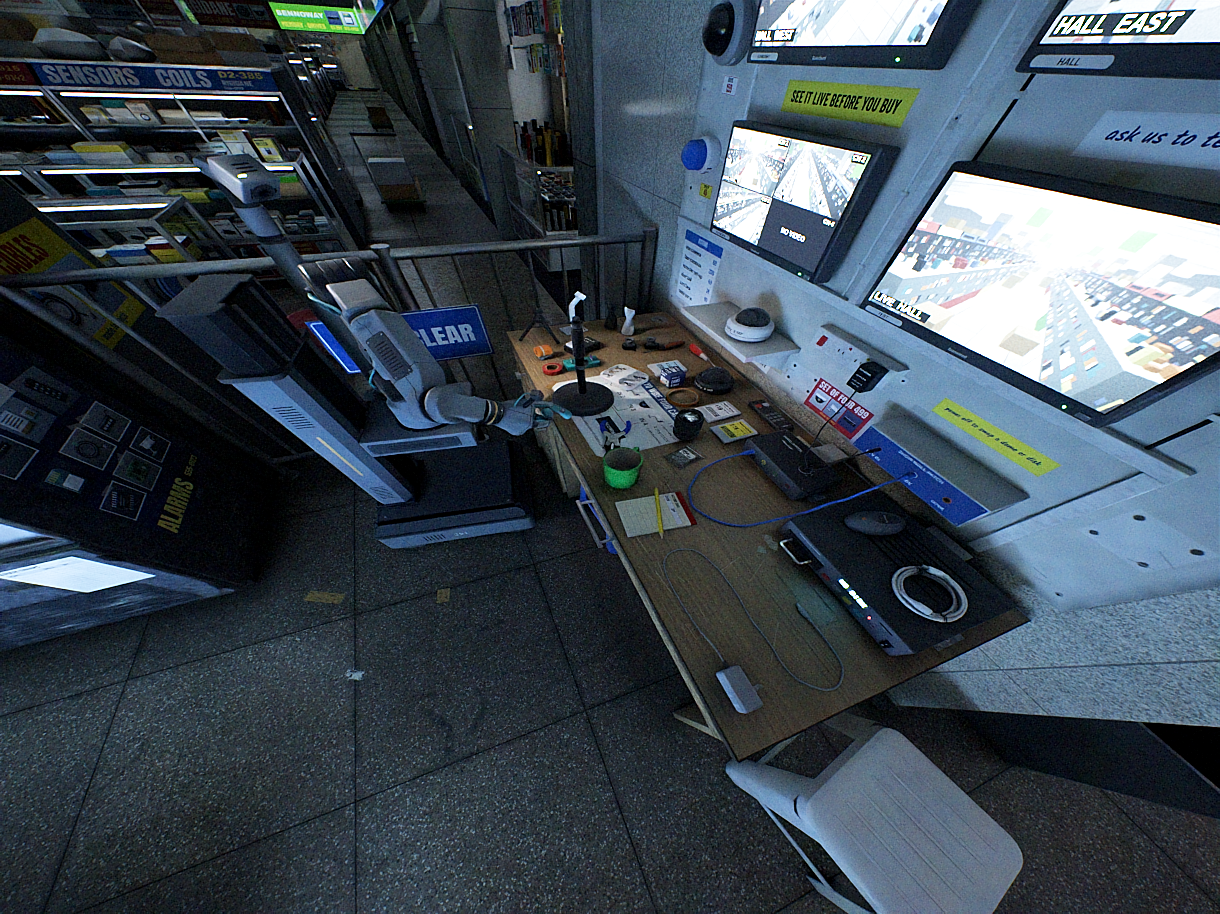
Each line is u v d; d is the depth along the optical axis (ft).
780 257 2.625
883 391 2.556
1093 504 1.760
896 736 2.668
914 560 2.253
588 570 4.880
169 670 3.931
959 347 1.856
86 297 3.237
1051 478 1.909
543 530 5.269
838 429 3.020
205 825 3.164
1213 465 1.448
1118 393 1.439
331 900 2.910
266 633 4.213
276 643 4.147
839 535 2.345
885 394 2.551
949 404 2.212
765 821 3.308
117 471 3.476
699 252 3.789
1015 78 1.540
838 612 2.218
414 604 4.496
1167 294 1.260
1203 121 1.220
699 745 3.662
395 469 4.246
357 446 3.591
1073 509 1.833
